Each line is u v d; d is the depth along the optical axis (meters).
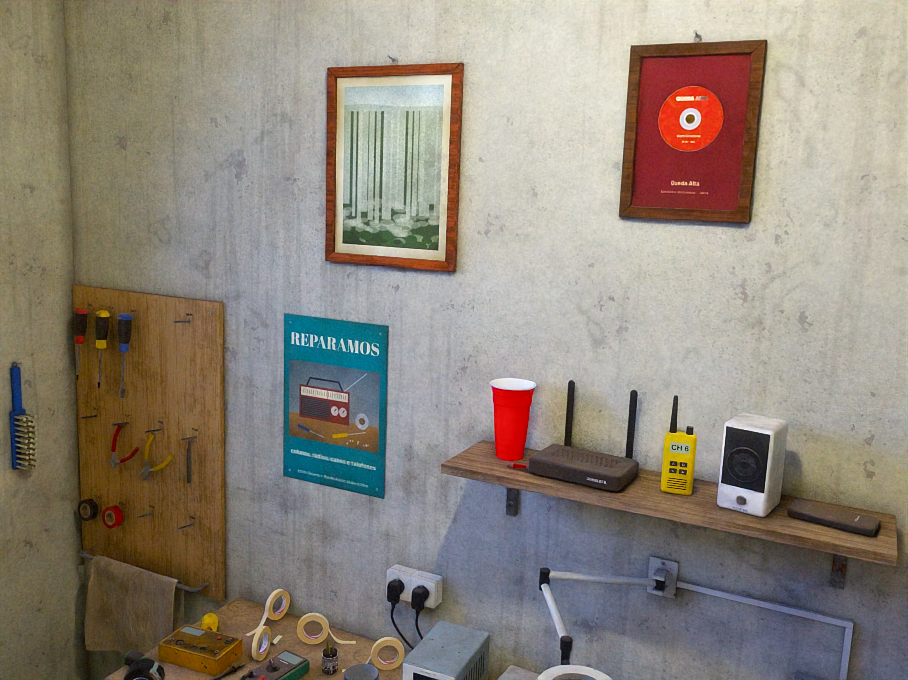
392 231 1.880
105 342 2.279
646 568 1.722
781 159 1.504
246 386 2.143
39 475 2.349
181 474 2.265
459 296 1.833
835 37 1.440
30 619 2.374
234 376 2.157
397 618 2.025
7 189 2.169
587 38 1.632
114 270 2.302
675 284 1.619
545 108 1.689
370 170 1.885
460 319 1.840
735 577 1.642
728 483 1.480
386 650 2.016
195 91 2.090
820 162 1.476
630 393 1.646
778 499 1.508
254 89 2.007
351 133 1.894
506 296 1.782
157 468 2.259
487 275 1.796
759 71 1.486
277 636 2.059
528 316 1.766
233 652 1.934
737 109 1.520
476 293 1.813
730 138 1.532
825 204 1.482
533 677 1.761
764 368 1.565
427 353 1.889
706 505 1.506
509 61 1.710
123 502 2.384
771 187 1.518
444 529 1.931
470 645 1.802
